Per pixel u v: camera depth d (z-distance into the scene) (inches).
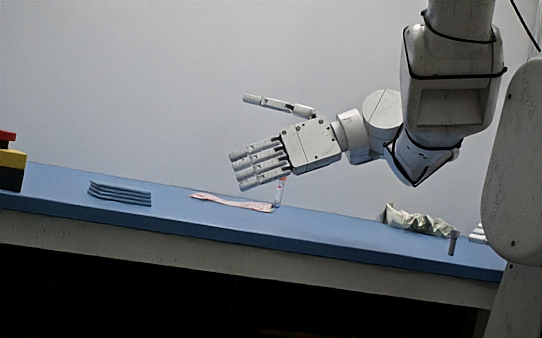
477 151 105.22
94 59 87.64
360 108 98.98
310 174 97.43
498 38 55.50
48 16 85.65
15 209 56.51
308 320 136.82
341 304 138.48
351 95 98.42
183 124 91.59
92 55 87.53
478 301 70.83
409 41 55.93
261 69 94.22
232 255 62.70
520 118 53.40
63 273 123.68
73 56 86.86
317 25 96.16
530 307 53.56
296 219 80.92
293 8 94.95
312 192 97.71
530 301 53.63
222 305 103.74
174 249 61.08
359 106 98.91
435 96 58.18
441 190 103.85
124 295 126.83
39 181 68.10
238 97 93.55
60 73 86.54
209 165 93.03
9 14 84.31
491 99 56.66
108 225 59.23
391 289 67.76
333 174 98.46
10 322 121.81
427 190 103.14
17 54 84.90
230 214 72.58
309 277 65.09
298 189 97.05
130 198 64.83
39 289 122.76
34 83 85.72
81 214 58.09
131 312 127.38
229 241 62.09
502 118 54.59
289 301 135.49
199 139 92.37
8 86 84.85
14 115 85.30
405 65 56.95
